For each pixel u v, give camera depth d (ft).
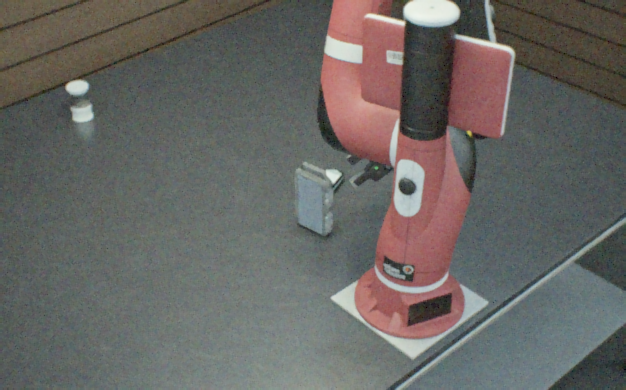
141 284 5.994
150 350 5.524
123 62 9.137
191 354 5.495
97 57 8.890
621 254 10.063
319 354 5.486
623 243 10.212
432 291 5.508
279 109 7.734
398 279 5.449
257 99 7.868
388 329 5.559
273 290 5.937
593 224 6.467
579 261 9.972
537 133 7.409
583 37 11.136
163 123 7.566
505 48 4.634
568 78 11.541
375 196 6.744
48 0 8.255
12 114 7.685
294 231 6.422
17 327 5.692
